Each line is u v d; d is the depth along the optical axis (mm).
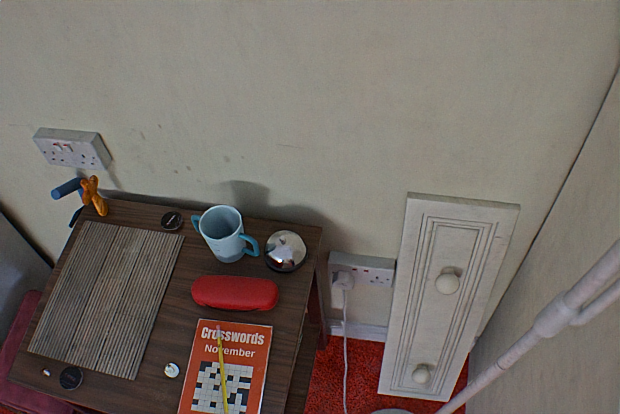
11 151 1074
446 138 806
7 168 1140
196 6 685
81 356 879
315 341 1316
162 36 739
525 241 993
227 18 694
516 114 737
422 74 713
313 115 820
